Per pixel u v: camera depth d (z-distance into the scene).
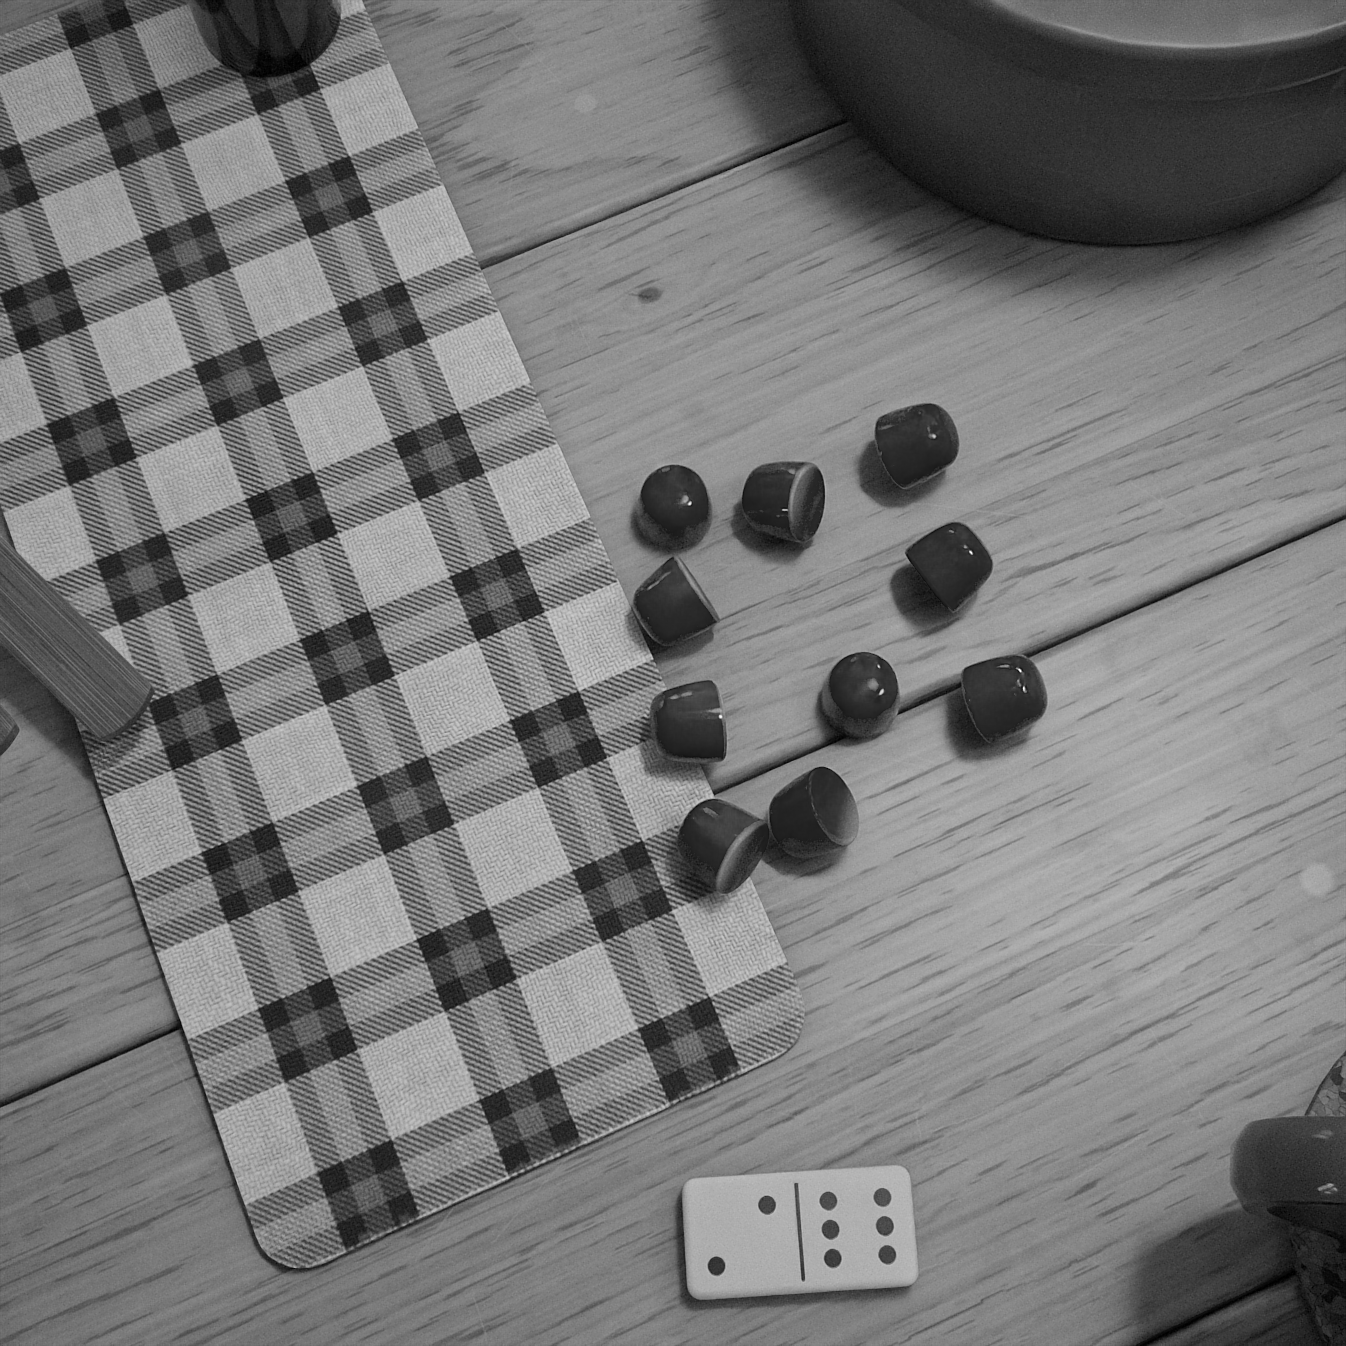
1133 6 0.428
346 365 0.494
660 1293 0.432
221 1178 0.441
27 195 0.509
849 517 0.483
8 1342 0.432
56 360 0.495
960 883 0.457
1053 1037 0.446
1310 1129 0.360
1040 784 0.463
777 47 0.521
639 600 0.463
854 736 0.465
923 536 0.467
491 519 0.481
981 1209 0.436
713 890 0.454
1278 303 0.498
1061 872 0.457
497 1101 0.441
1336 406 0.489
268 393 0.492
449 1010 0.447
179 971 0.451
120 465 0.487
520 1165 0.437
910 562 0.463
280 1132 0.440
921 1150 0.440
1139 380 0.492
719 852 0.438
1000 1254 0.433
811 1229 0.428
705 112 0.516
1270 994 0.448
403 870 0.457
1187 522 0.481
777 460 0.488
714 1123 0.442
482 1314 0.432
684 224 0.507
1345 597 0.475
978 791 0.463
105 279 0.502
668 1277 0.433
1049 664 0.471
